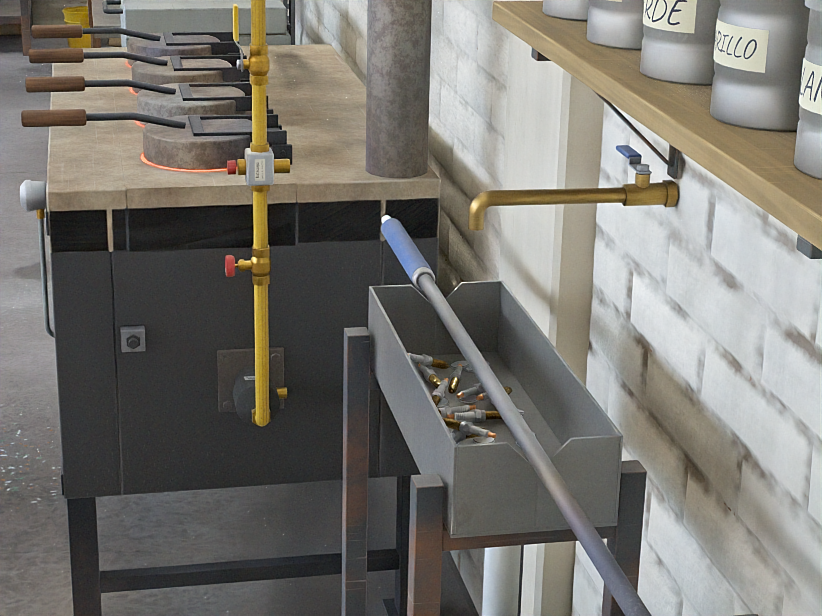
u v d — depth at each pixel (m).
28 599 3.062
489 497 1.647
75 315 2.692
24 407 3.918
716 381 1.801
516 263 2.429
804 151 1.171
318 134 3.015
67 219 2.634
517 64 2.370
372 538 3.323
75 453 2.776
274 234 2.712
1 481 3.534
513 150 2.415
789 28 1.271
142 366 2.746
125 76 3.472
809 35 1.155
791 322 1.606
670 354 1.942
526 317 1.991
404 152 2.721
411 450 1.844
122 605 3.049
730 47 1.301
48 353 4.256
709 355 1.820
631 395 2.107
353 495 2.127
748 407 1.716
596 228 2.222
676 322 1.918
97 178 2.691
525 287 2.384
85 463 2.786
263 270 2.518
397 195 2.732
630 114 1.436
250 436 2.830
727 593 1.809
